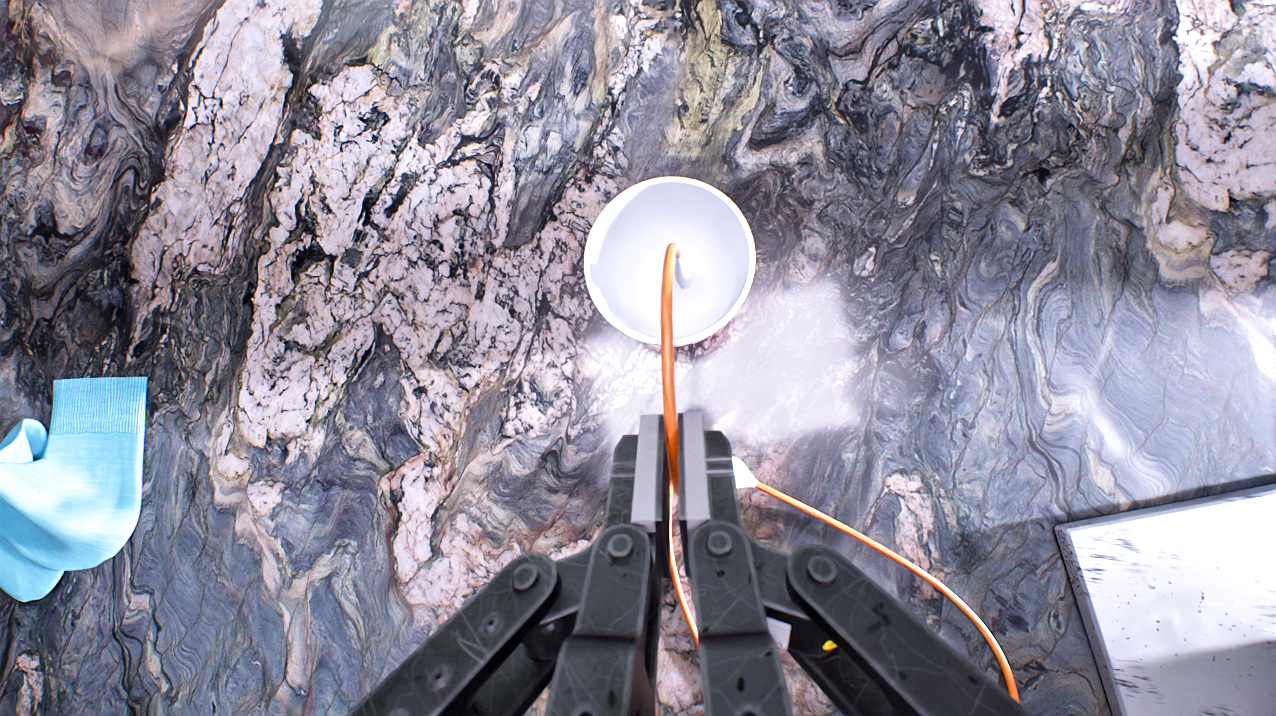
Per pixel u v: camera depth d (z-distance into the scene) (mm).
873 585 81
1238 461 213
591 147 265
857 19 252
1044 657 216
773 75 255
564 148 267
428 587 256
